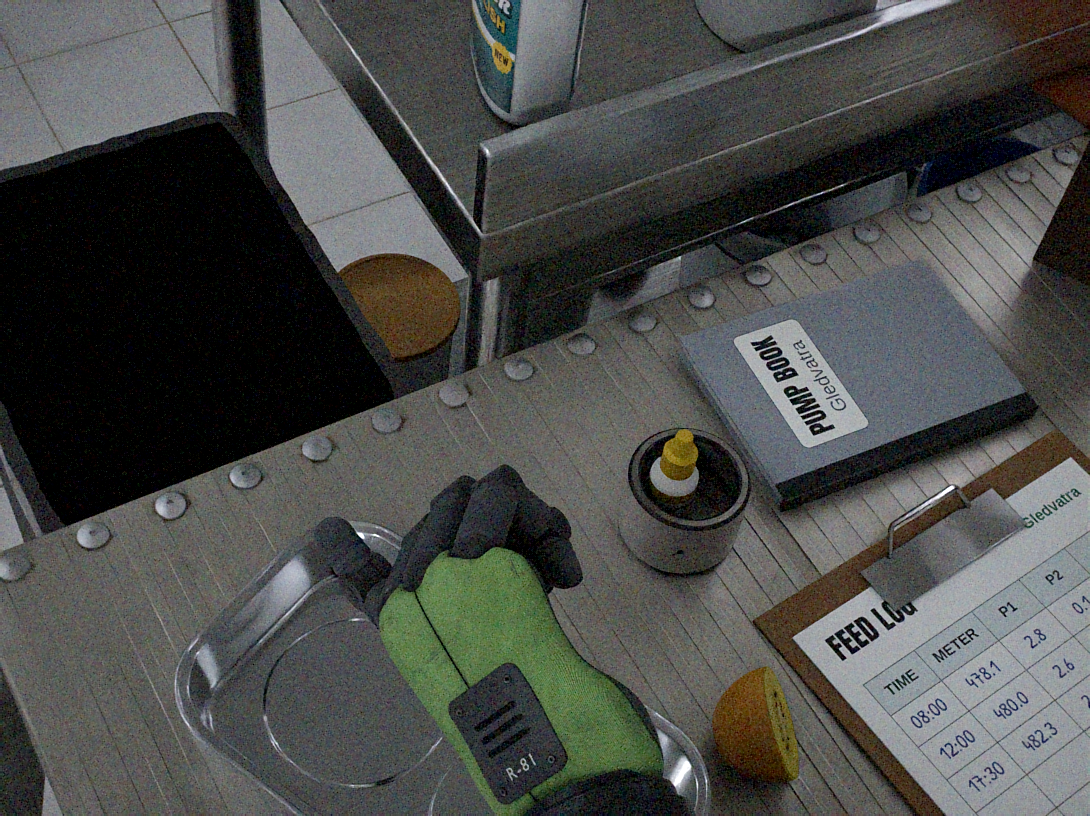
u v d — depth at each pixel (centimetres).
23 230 115.1
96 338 126.4
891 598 85.2
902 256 100.8
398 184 207.8
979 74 102.7
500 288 97.3
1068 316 99.2
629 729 55.6
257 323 127.8
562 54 89.5
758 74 90.5
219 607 81.4
